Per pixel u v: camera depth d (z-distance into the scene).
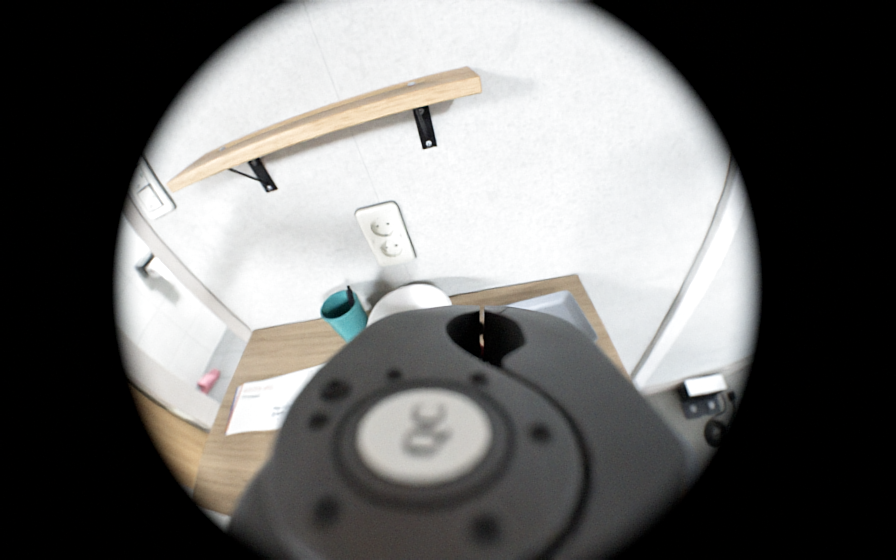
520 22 0.287
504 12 0.279
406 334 0.074
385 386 0.050
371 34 0.294
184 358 1.594
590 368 0.054
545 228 0.499
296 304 0.623
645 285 0.613
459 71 0.296
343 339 0.593
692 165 0.408
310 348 0.596
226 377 1.645
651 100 0.342
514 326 0.086
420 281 0.583
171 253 0.500
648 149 0.394
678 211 0.473
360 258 0.535
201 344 1.741
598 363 0.055
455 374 0.054
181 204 0.432
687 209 0.469
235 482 0.419
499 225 0.492
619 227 0.499
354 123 0.278
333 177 0.420
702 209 0.468
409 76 0.329
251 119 0.351
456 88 0.258
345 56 0.309
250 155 0.293
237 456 0.453
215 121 0.346
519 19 0.284
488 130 0.379
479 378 0.051
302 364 0.570
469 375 0.053
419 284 0.554
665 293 0.636
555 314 0.518
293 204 0.449
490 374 0.053
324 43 0.296
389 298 0.553
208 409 1.268
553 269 0.570
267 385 0.547
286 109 0.347
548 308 0.530
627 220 0.488
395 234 0.487
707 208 0.466
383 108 0.269
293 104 0.344
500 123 0.373
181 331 1.609
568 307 0.521
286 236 0.493
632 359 0.861
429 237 0.505
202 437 1.270
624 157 0.405
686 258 0.556
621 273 0.584
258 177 0.409
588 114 0.362
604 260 0.556
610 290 0.621
